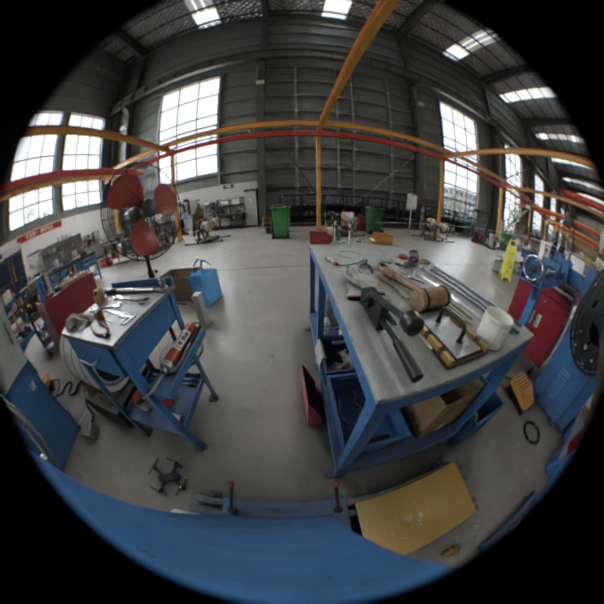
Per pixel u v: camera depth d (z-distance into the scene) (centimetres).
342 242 136.4
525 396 56.3
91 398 60.4
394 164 876.5
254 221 926.8
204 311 171.1
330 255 105.0
